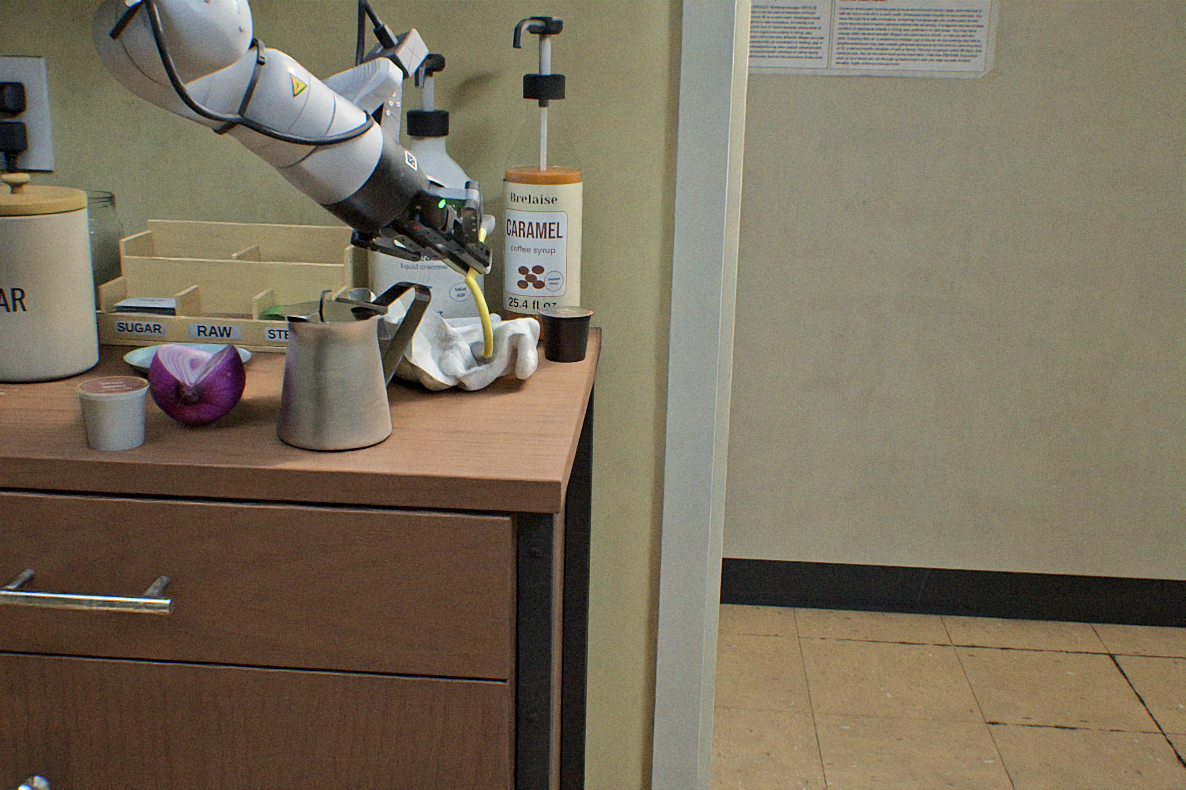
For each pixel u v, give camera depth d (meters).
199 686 0.974
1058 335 2.648
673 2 1.279
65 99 1.354
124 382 0.966
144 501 0.939
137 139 1.358
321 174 0.961
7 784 1.010
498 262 1.359
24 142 1.351
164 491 0.938
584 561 1.403
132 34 0.852
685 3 1.266
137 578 0.955
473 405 1.081
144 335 1.245
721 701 2.441
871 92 2.557
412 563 0.934
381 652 0.954
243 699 0.973
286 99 0.915
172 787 0.998
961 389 2.693
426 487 0.920
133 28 0.850
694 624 1.432
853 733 2.340
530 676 0.969
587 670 1.471
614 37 1.292
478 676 0.952
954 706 2.438
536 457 0.957
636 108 1.308
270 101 0.909
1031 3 2.491
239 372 1.004
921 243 2.624
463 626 0.943
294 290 1.271
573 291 1.272
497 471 0.926
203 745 0.986
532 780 0.991
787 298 2.675
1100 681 2.541
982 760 2.262
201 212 1.372
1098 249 2.598
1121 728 2.373
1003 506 2.750
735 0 1.262
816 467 2.762
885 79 2.549
